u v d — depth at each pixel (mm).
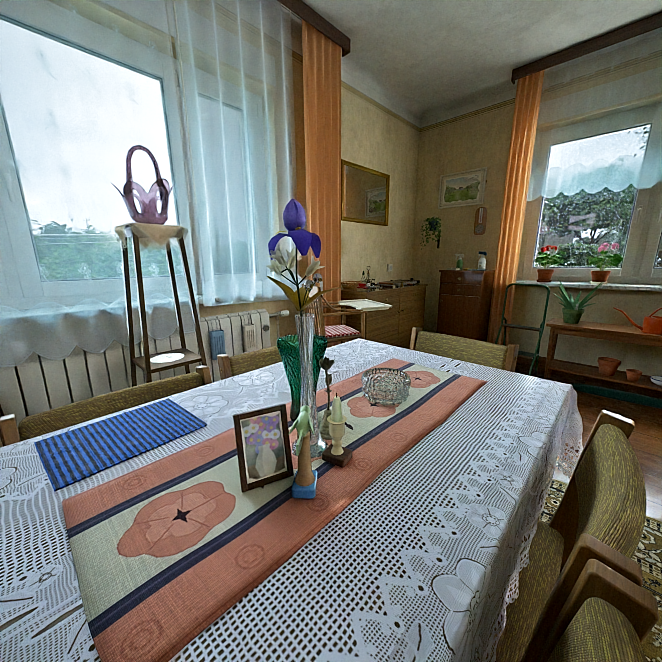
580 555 384
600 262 2800
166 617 330
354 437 648
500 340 3279
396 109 3277
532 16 2201
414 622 325
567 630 357
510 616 592
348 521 447
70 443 637
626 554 397
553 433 714
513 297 3115
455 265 3631
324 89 2352
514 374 995
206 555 396
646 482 1584
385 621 326
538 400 819
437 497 489
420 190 3772
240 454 498
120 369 1690
